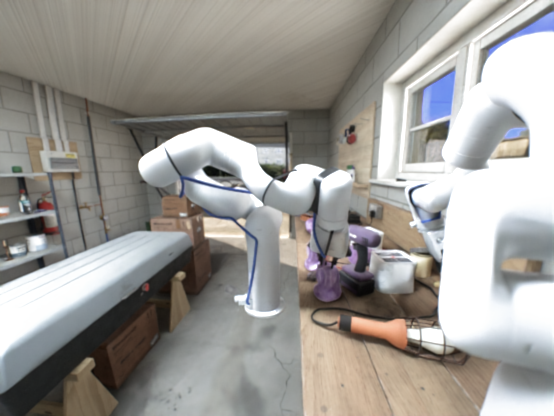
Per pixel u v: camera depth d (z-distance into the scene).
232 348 1.605
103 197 3.319
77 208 2.870
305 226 1.643
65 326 0.853
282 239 4.219
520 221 0.182
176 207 2.255
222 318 1.947
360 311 0.641
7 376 0.647
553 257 0.188
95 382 1.039
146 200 4.361
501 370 0.237
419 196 0.563
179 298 1.886
